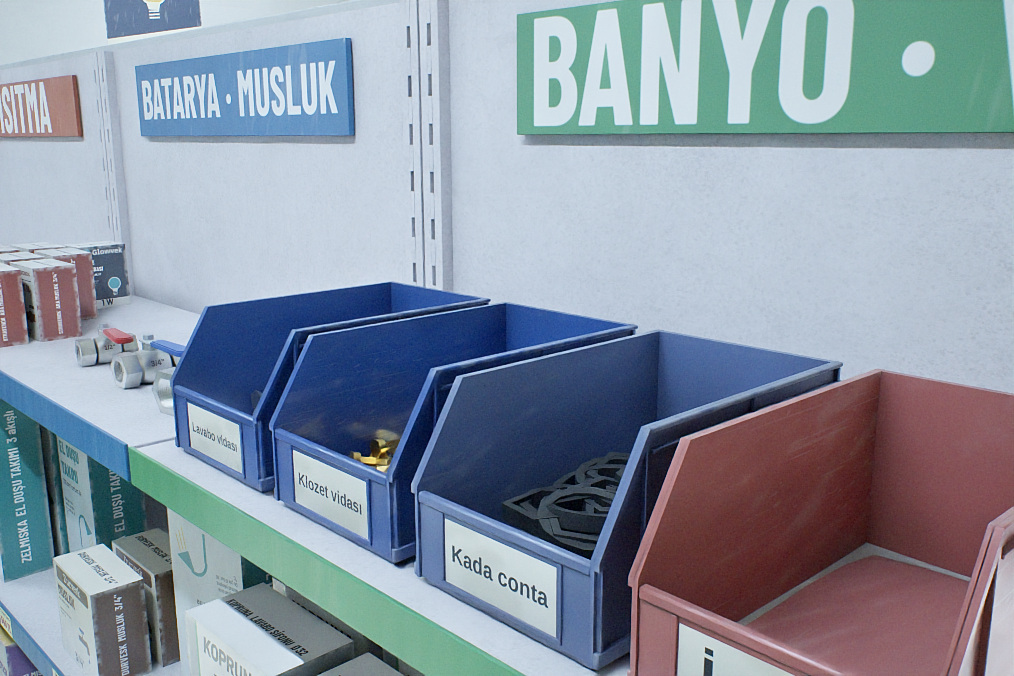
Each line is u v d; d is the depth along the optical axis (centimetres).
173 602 111.9
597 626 47.4
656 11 76.3
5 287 122.6
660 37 76.4
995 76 58.7
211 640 81.8
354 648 82.5
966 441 55.4
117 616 107.4
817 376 59.6
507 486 61.9
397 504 59.1
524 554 50.4
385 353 74.6
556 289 90.8
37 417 101.3
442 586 56.4
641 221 82.0
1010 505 54.1
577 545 52.2
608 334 70.7
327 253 119.5
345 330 71.7
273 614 84.5
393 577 58.8
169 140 147.8
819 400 53.9
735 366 66.4
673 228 79.6
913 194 64.5
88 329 134.7
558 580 48.6
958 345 63.8
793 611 52.8
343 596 59.2
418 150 100.6
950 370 64.5
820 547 56.9
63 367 112.6
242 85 126.7
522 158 91.5
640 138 80.7
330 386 71.5
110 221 166.7
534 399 62.4
